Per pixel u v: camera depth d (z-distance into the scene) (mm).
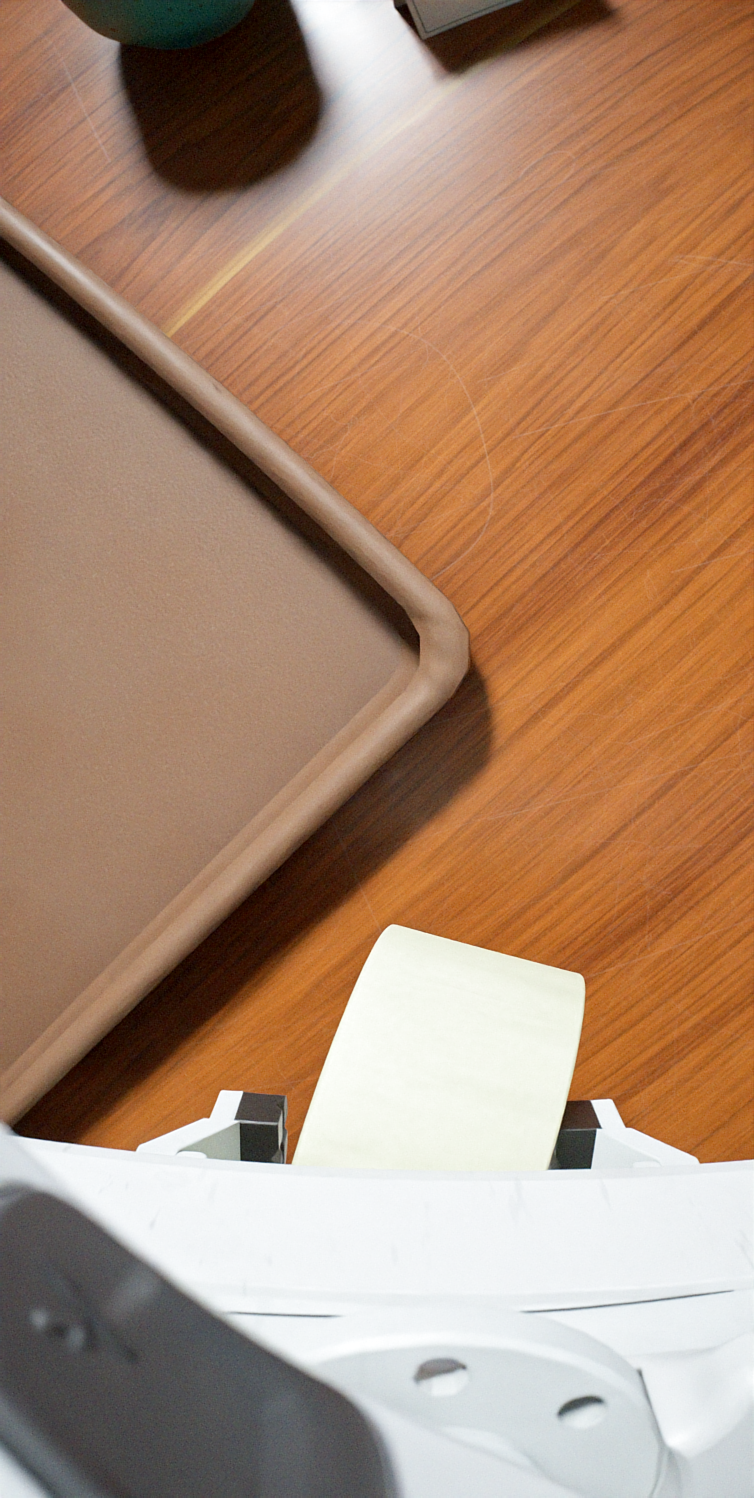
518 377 291
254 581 316
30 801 345
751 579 285
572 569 297
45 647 335
